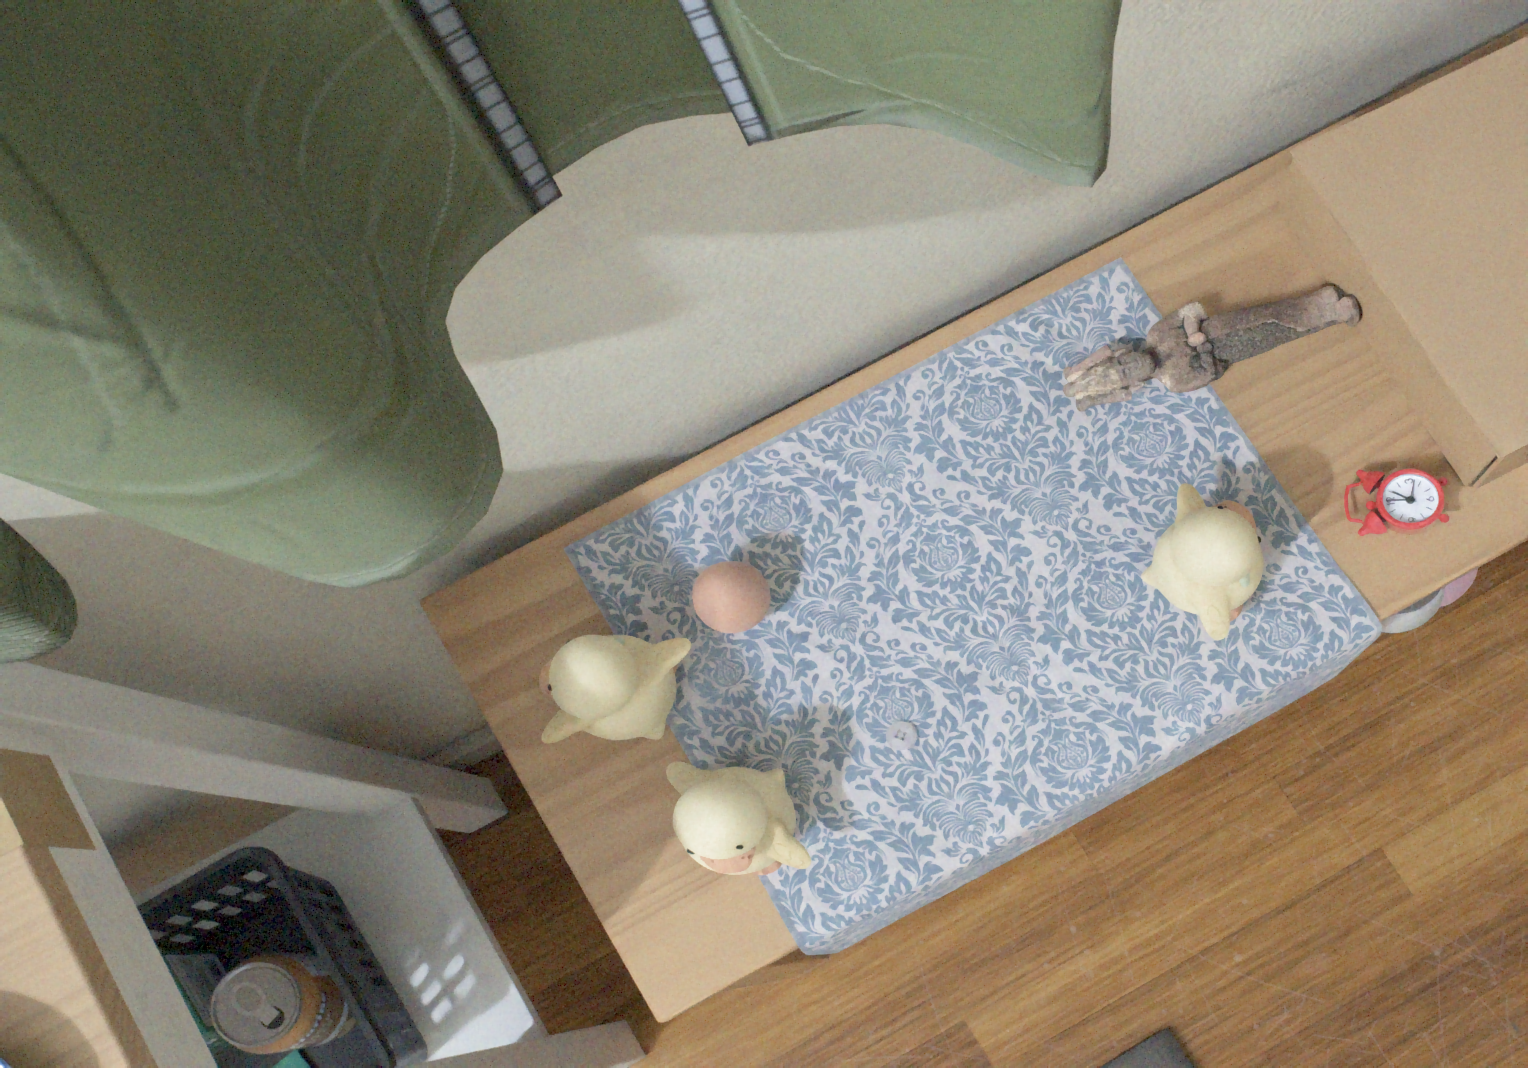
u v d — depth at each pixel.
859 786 1.031
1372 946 1.456
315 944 1.132
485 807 1.427
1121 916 1.463
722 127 0.780
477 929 1.251
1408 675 1.510
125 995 0.756
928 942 1.458
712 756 1.036
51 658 0.916
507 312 0.832
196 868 1.262
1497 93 1.046
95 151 0.392
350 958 1.184
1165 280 1.107
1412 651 1.515
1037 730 1.039
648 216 0.818
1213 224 1.116
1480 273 1.019
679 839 0.944
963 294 1.122
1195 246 1.113
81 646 0.922
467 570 1.111
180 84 0.441
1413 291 1.016
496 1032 1.234
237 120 0.472
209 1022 1.166
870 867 1.018
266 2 0.460
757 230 0.890
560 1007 1.446
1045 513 1.071
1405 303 1.015
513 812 1.484
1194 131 1.073
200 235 0.433
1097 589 1.059
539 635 1.054
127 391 0.433
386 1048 1.118
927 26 0.573
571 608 1.058
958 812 1.026
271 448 0.490
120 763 0.915
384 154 0.545
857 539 1.067
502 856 1.475
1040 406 1.087
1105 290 1.105
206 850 1.367
